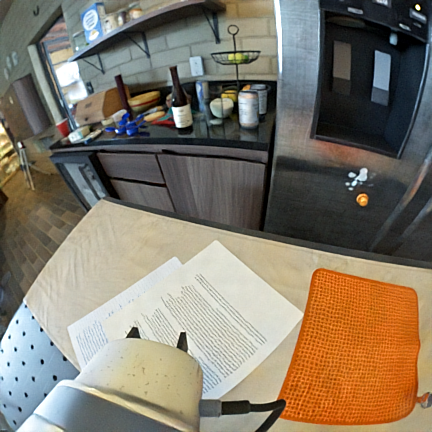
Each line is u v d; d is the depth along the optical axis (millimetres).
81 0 589
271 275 294
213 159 590
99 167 860
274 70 760
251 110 507
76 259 364
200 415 54
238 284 292
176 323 253
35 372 163
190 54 840
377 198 346
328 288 252
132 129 687
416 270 213
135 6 589
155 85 1057
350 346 175
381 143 289
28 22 680
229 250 343
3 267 1333
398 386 89
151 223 419
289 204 486
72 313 268
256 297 270
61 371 180
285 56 242
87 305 282
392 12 83
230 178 620
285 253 319
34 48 1013
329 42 236
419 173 208
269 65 753
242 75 847
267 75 797
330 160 348
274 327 230
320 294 249
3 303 996
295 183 431
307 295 256
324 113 359
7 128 2010
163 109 909
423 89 138
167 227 404
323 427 97
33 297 287
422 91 142
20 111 1340
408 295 188
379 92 235
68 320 257
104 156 797
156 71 975
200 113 744
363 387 119
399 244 331
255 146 499
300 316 234
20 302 1034
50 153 2347
